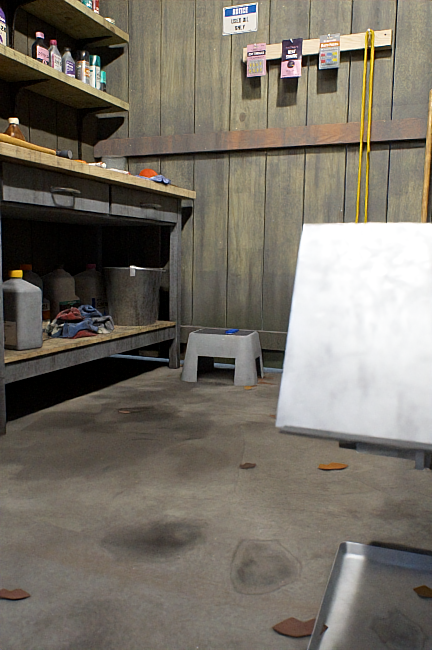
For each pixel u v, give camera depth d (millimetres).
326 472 1608
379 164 2693
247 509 1365
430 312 601
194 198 2978
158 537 1220
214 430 1979
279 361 2975
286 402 627
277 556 1153
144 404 2310
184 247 3113
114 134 3204
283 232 2899
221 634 913
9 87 2606
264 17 2826
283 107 2835
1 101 2569
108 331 2524
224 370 3022
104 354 2425
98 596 1009
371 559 1139
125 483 1509
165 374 2898
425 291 609
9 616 950
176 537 1224
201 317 3117
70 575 1074
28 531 1241
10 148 1762
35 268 2839
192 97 3009
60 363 2158
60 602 990
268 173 2897
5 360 1882
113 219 2499
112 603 989
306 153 2816
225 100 2943
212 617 955
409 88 2612
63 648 874
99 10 3162
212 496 1436
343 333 626
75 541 1200
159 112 3088
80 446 1793
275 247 2922
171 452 1751
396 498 1441
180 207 2967
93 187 2262
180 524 1284
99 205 2306
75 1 2624
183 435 1919
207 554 1156
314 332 638
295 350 640
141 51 3092
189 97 3015
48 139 2870
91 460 1673
